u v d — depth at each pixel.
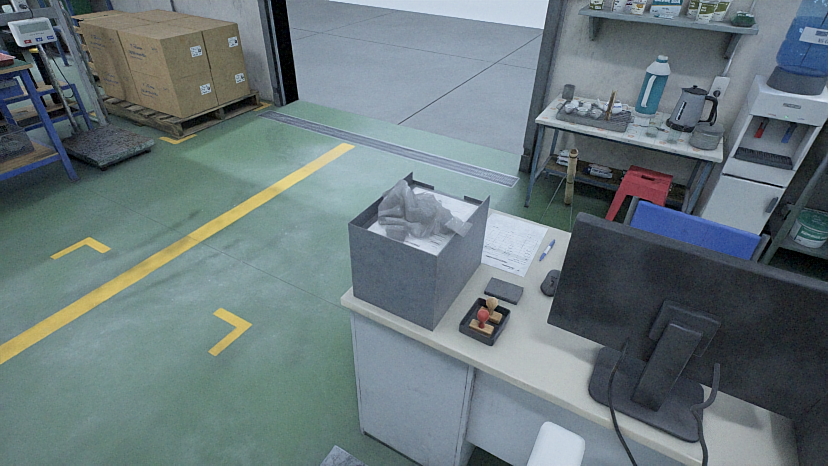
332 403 1.836
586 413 1.023
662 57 2.589
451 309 1.265
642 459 1.063
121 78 3.992
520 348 1.157
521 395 1.167
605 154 3.193
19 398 1.822
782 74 2.220
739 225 2.567
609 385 0.990
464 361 1.151
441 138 3.984
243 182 3.275
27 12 3.248
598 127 2.611
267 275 2.460
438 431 1.429
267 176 3.355
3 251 2.575
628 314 0.952
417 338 1.202
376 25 7.747
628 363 1.110
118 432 1.715
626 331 0.976
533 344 1.169
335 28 7.483
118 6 5.099
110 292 2.325
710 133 2.343
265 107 4.494
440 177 3.405
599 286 0.953
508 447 1.314
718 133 2.337
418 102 4.717
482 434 1.348
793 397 0.860
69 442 1.679
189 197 3.092
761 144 2.434
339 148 3.771
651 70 2.625
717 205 2.572
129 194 3.105
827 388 0.819
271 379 1.922
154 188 3.178
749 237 1.480
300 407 1.818
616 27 2.771
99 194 3.096
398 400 1.457
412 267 1.107
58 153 3.098
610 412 1.015
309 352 2.043
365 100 4.729
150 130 3.979
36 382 1.884
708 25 2.350
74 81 5.000
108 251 2.596
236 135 3.936
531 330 1.208
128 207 2.973
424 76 5.453
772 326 0.813
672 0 2.490
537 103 3.175
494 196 3.196
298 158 3.606
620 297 0.941
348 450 1.679
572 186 2.886
